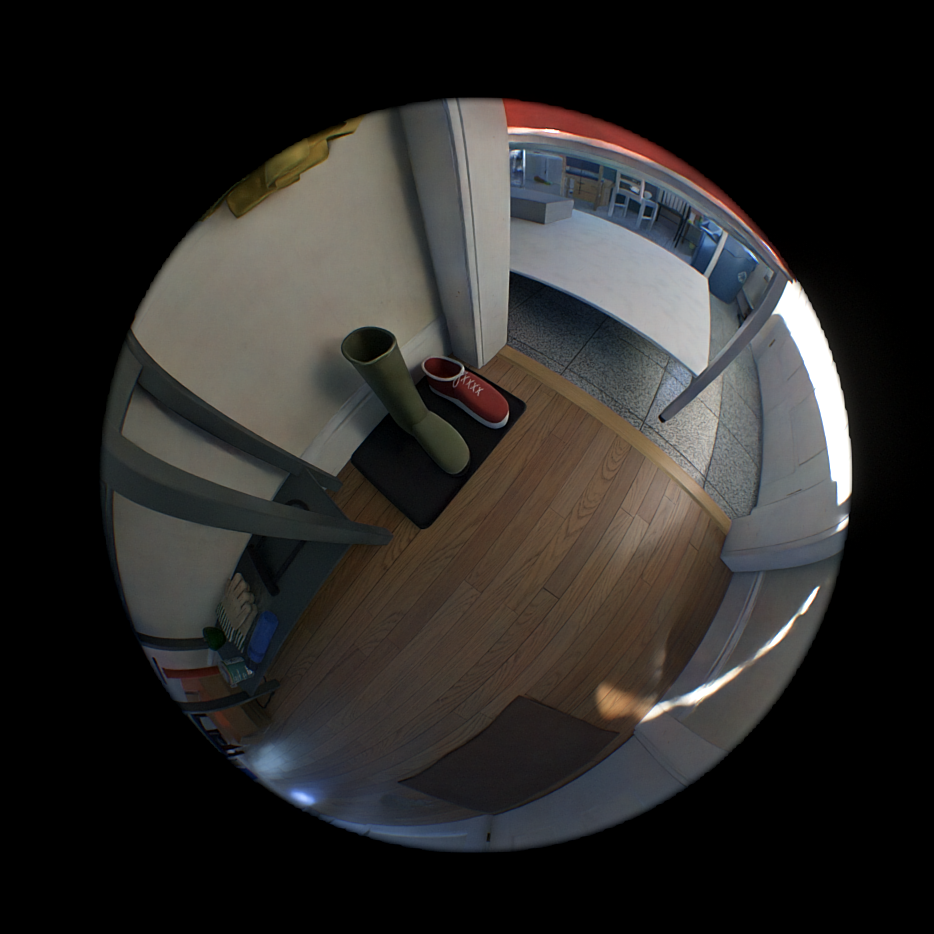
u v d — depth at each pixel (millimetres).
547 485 655
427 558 623
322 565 450
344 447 666
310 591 435
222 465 348
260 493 487
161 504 85
